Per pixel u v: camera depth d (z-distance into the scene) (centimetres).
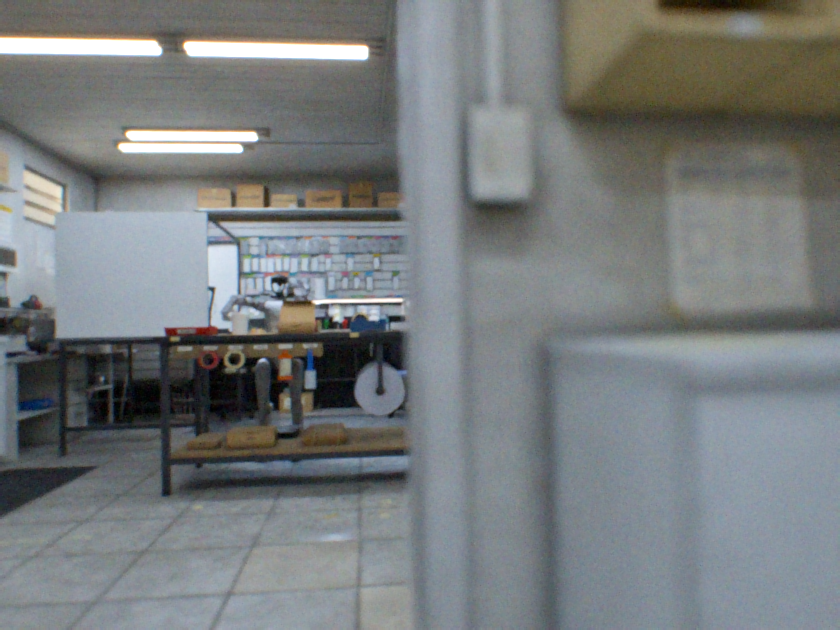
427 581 78.8
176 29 338.5
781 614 45.8
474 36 81.1
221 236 660.6
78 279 437.5
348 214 674.6
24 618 185.8
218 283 592.8
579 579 70.3
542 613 80.2
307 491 329.0
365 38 354.6
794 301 84.3
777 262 84.5
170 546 247.6
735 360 45.0
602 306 82.0
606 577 62.3
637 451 54.8
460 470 78.2
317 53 360.1
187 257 448.0
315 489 332.8
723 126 84.4
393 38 355.3
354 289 675.7
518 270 81.0
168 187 657.7
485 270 80.5
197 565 227.0
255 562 229.1
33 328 513.9
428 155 78.9
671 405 48.6
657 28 58.6
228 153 578.8
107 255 440.6
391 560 228.7
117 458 424.1
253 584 209.1
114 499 319.2
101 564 229.2
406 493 321.3
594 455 65.1
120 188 652.5
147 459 419.2
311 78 409.7
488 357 80.3
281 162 614.3
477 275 80.4
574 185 82.0
